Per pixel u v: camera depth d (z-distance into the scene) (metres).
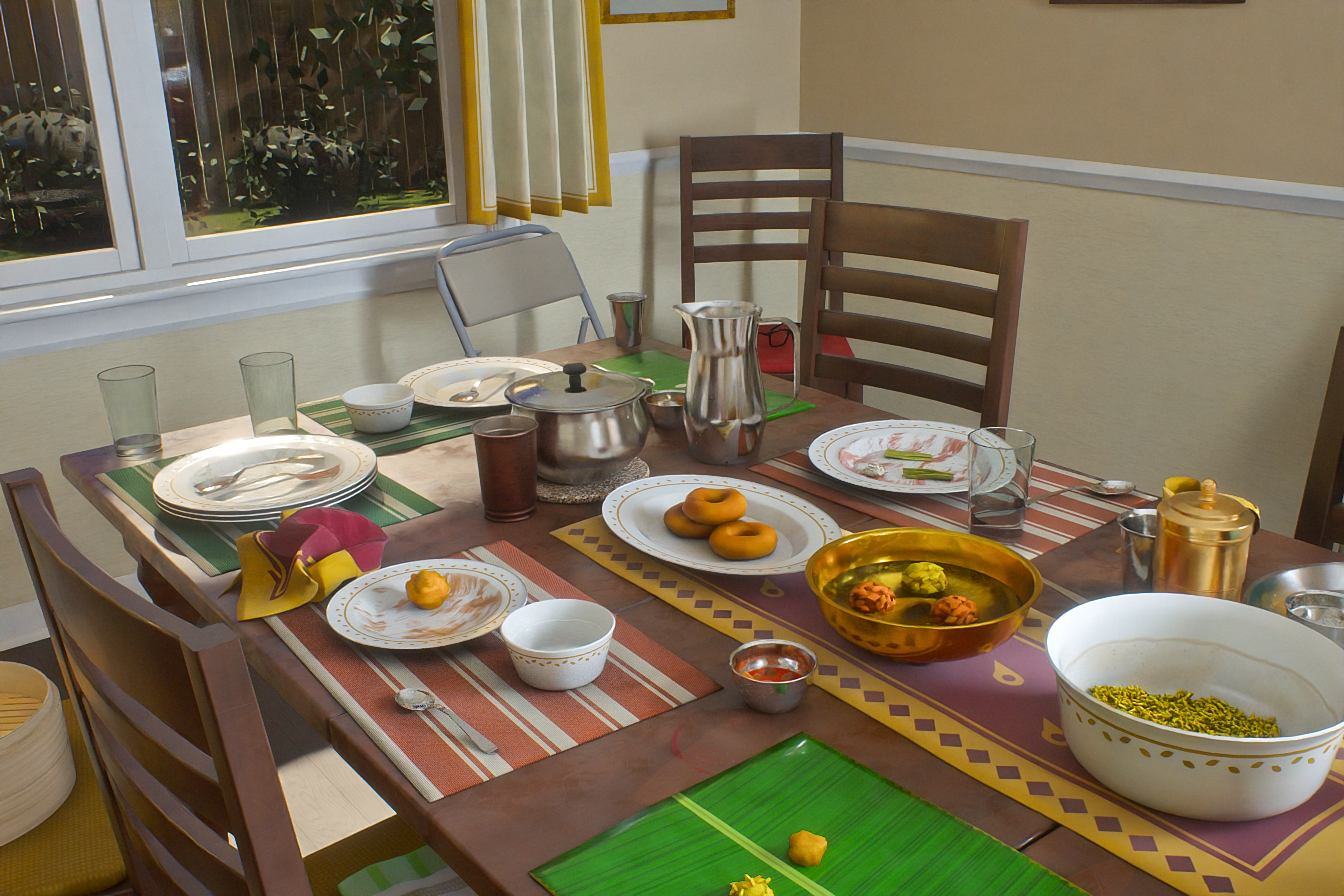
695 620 1.300
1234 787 0.930
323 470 1.674
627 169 3.608
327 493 1.547
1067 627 1.079
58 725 1.519
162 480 1.602
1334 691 1.009
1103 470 3.381
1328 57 2.702
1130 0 3.001
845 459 1.682
